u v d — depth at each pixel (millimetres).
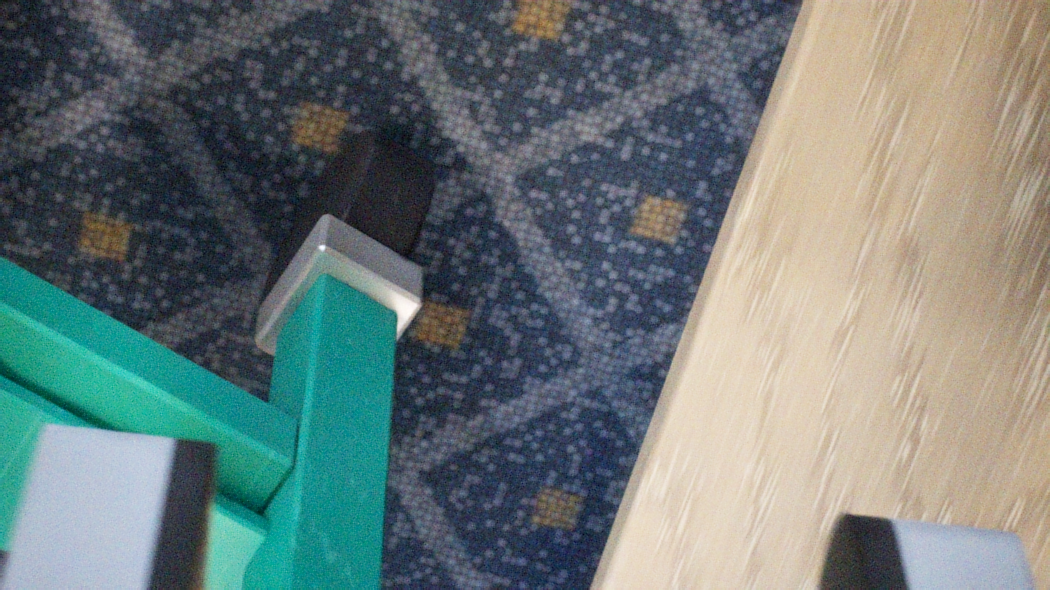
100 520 104
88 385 738
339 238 856
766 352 751
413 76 919
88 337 740
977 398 757
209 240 945
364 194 874
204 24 910
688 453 765
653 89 921
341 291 844
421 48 914
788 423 761
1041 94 718
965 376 754
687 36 912
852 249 737
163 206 939
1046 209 732
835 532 115
